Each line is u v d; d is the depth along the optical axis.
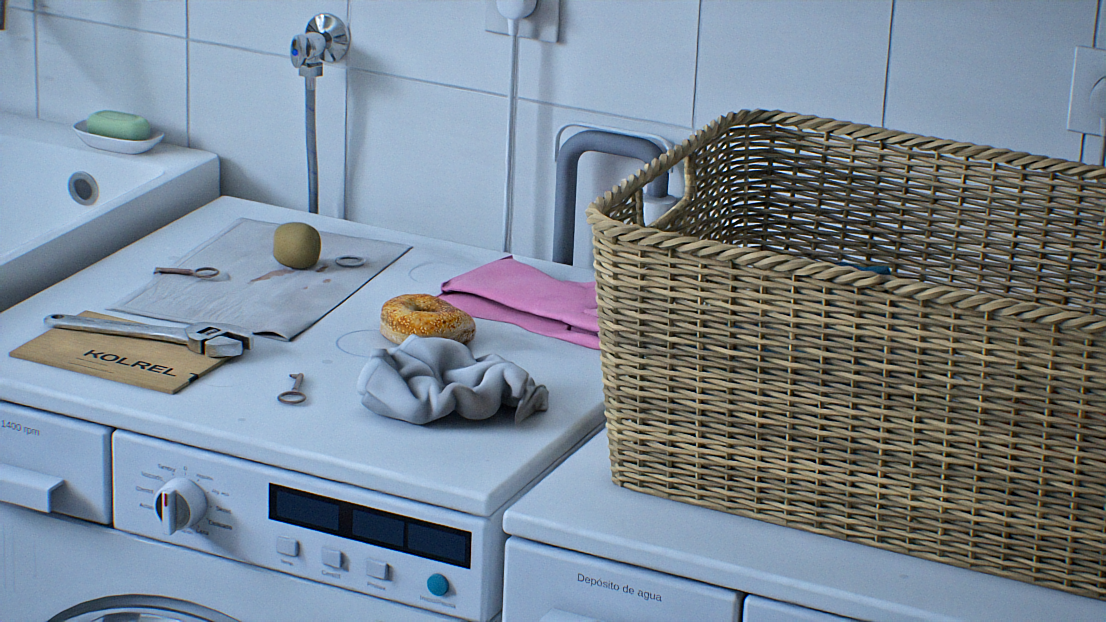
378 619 2.519
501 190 3.029
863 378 2.296
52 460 2.616
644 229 2.327
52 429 2.604
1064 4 2.701
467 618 2.473
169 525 2.539
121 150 3.135
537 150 2.995
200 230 3.009
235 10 3.100
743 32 2.852
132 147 3.127
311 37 3.016
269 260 2.929
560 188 2.950
